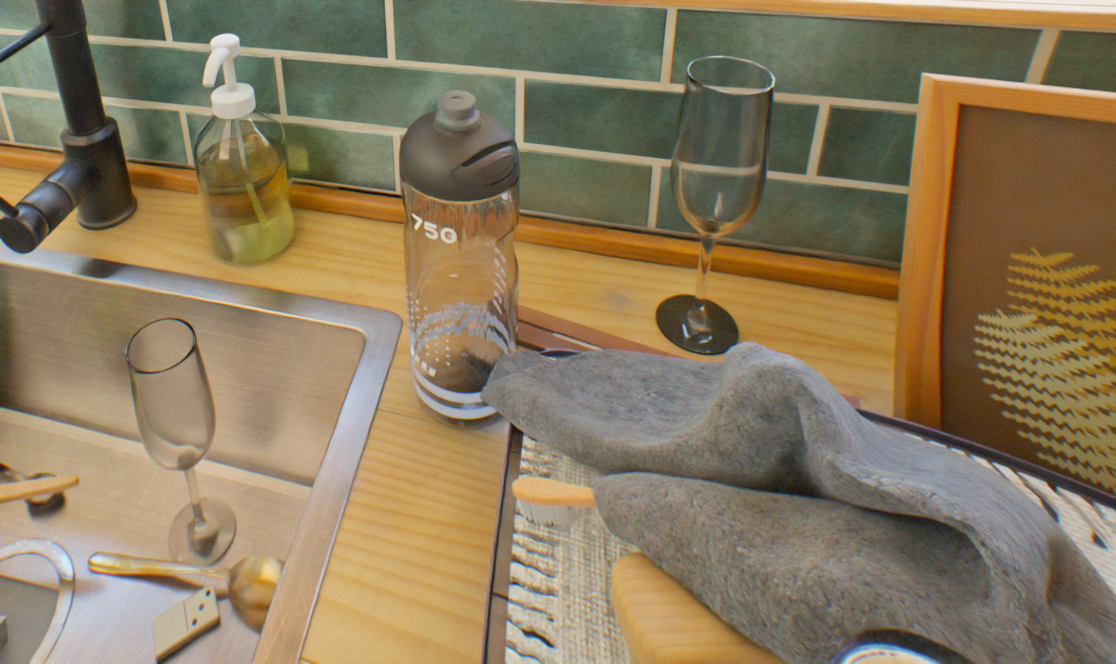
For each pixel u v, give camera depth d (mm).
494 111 656
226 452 714
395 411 537
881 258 605
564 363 483
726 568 333
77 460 737
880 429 393
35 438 761
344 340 613
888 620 304
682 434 384
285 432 678
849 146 578
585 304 614
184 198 773
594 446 412
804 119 580
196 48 726
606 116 627
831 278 607
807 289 614
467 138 449
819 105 574
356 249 688
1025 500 361
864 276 599
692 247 638
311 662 410
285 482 699
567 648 358
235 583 623
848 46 550
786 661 322
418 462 502
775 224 620
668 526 354
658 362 483
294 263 677
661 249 642
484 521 465
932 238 473
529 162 665
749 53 572
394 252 681
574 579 380
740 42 571
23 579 651
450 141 448
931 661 267
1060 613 329
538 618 367
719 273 636
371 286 646
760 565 326
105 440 752
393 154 706
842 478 328
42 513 695
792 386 355
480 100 655
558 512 395
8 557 666
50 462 737
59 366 740
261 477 705
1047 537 342
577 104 630
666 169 630
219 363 668
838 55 554
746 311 598
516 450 445
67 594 636
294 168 747
